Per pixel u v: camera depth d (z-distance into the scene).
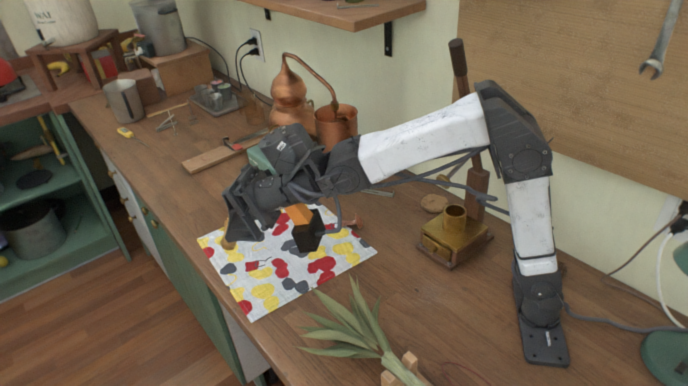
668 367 0.713
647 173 0.742
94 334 2.020
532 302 0.780
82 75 2.162
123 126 1.656
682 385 0.692
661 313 0.818
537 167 0.595
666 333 0.762
